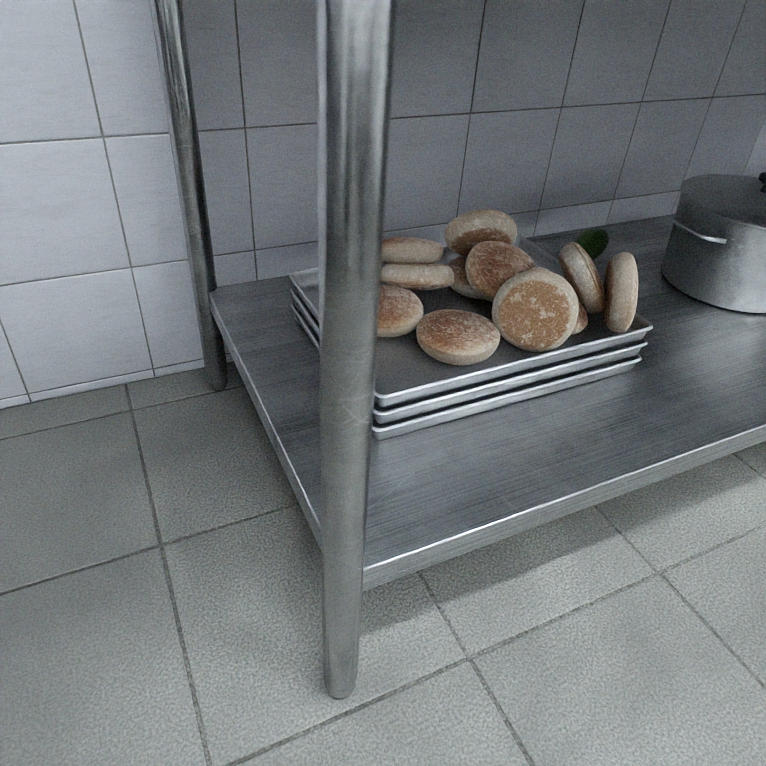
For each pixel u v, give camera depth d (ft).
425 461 2.261
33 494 2.870
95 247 3.057
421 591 2.575
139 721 2.107
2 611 2.398
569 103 3.768
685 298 3.390
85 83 2.647
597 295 2.611
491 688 2.266
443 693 2.241
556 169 4.019
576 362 2.545
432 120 3.442
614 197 4.394
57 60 2.560
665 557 2.787
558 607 2.551
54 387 3.392
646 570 2.724
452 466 2.248
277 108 3.047
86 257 3.066
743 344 3.040
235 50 2.821
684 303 3.343
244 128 3.040
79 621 2.383
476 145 3.657
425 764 2.050
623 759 2.097
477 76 3.406
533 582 2.641
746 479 3.219
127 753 2.026
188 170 2.760
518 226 4.161
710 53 4.013
